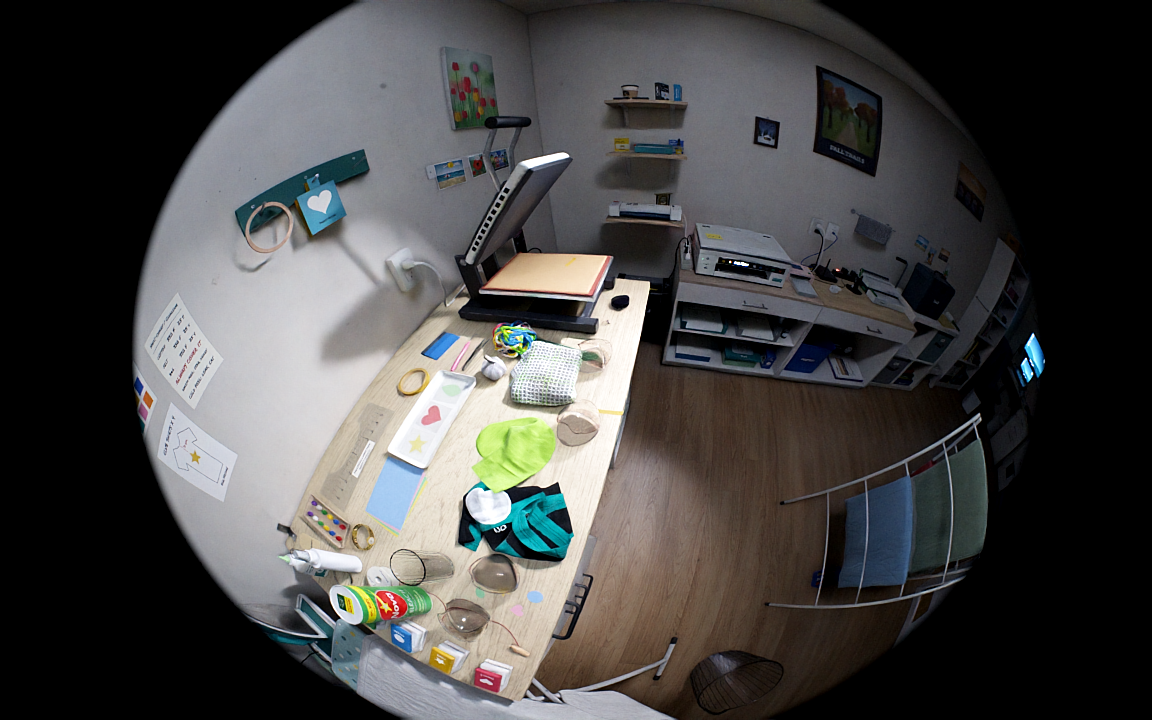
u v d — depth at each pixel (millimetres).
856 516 587
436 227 743
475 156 771
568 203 1482
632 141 1096
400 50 220
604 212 1482
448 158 668
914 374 1223
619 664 485
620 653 540
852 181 805
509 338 621
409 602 199
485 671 125
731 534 942
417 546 323
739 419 1396
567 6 384
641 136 1061
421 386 582
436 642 175
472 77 518
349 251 473
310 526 293
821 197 978
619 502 1136
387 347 662
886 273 1089
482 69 526
